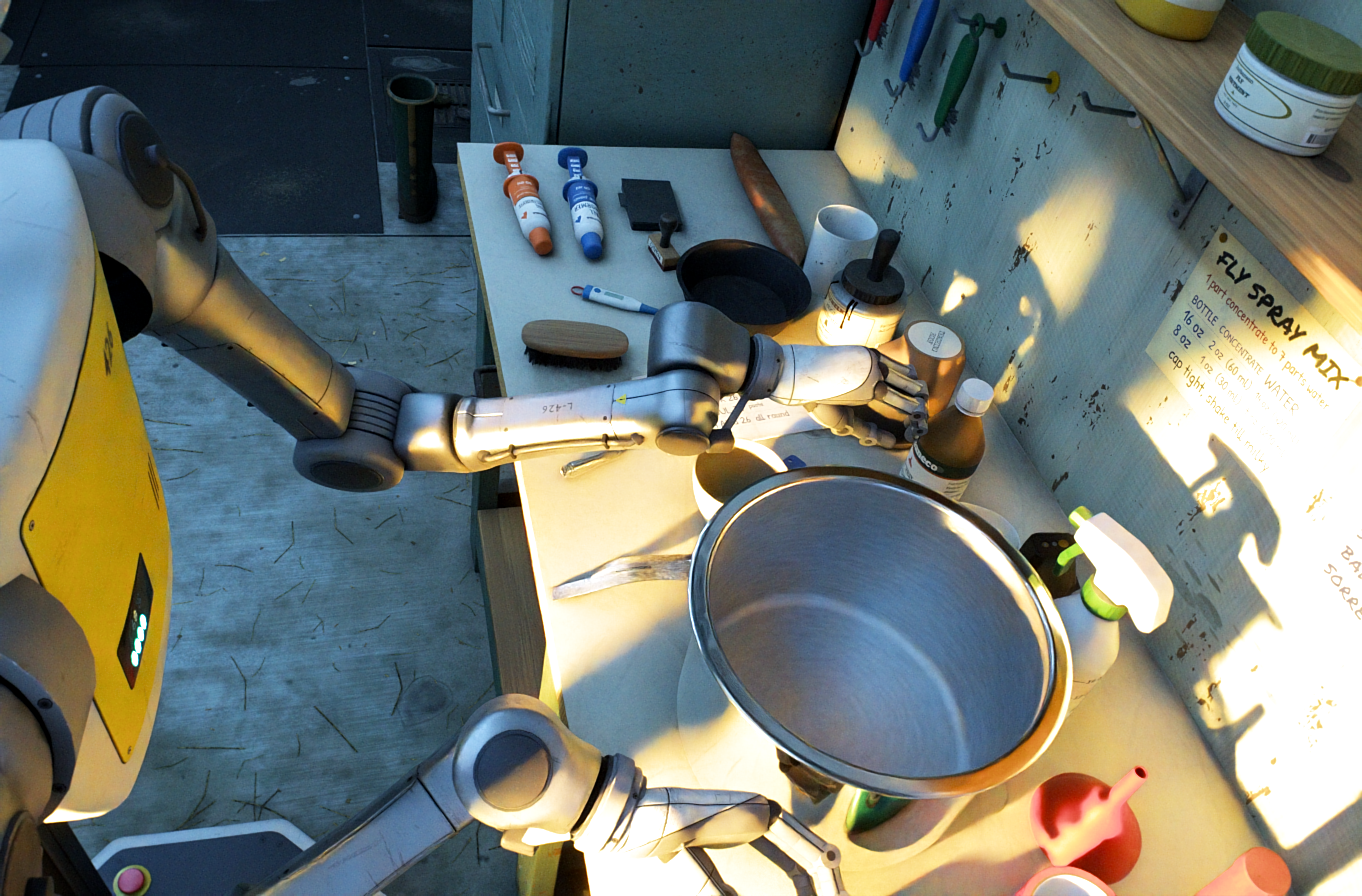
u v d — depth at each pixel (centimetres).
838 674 96.6
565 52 148.3
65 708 42.0
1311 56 63.9
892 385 100.1
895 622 100.4
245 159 289.2
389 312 256.4
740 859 83.0
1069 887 82.6
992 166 125.9
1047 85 114.4
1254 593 91.9
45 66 306.6
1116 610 83.6
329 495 213.8
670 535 105.0
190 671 181.8
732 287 135.9
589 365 120.4
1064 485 116.6
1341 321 81.5
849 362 98.8
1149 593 80.2
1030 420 121.7
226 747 173.5
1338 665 83.6
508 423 96.9
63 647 43.5
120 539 55.1
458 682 189.1
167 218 70.3
